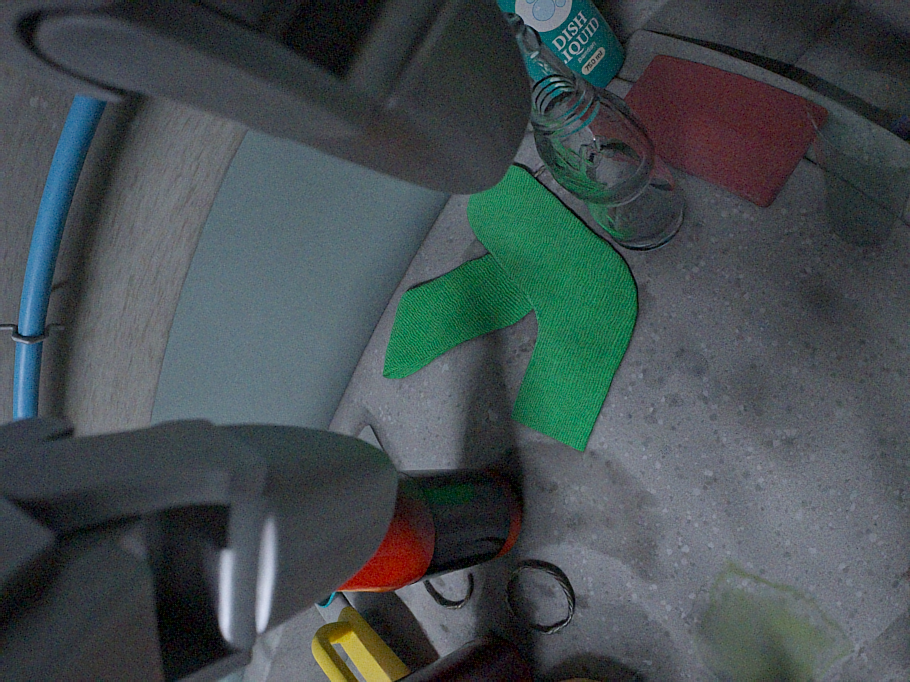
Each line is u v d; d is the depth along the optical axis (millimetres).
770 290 253
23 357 167
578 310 318
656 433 309
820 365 247
